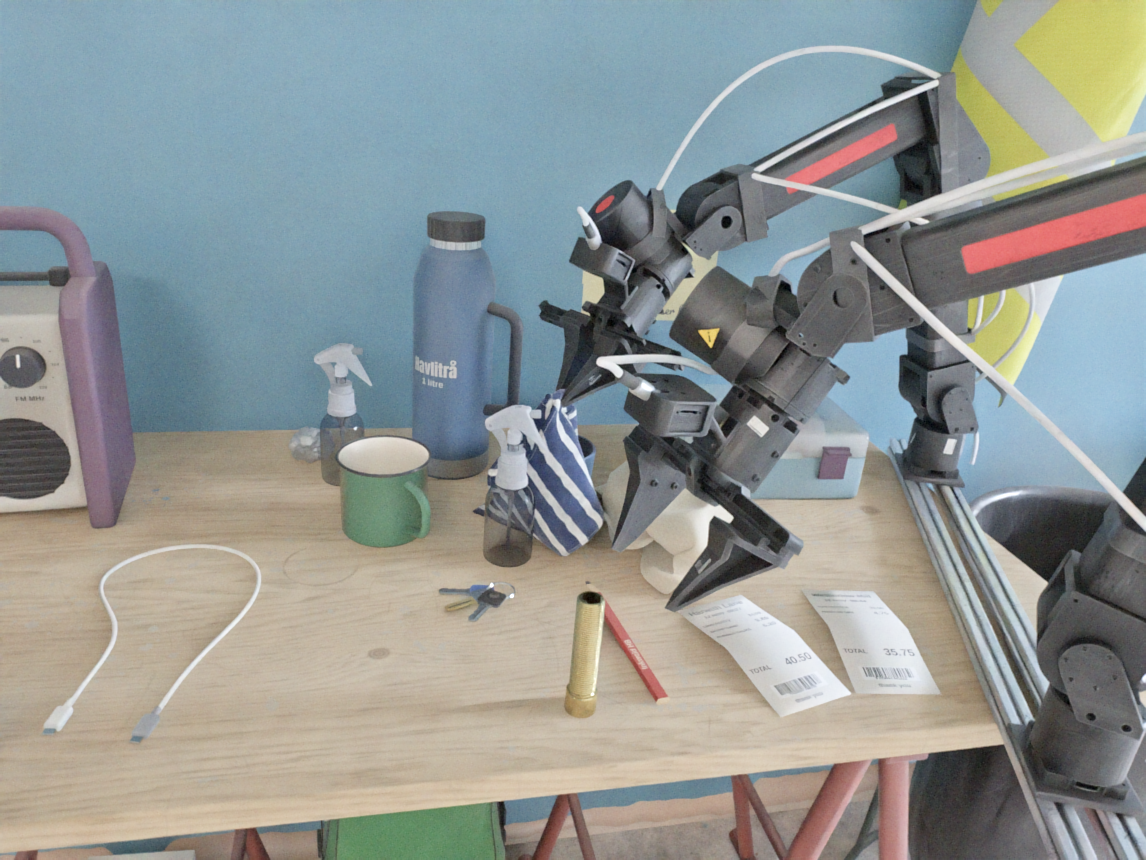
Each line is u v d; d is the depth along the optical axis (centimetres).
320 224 103.0
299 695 65.7
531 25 99.1
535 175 105.9
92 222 97.8
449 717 64.7
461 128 102.0
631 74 103.5
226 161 98.2
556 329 114.3
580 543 84.4
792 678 71.0
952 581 83.5
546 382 117.0
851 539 93.9
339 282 106.2
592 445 96.6
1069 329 131.2
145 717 61.5
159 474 96.2
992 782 112.9
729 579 60.1
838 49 81.3
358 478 82.5
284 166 99.7
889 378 128.0
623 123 105.6
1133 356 135.8
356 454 88.6
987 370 52.1
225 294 103.9
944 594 85.1
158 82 93.7
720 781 154.5
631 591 81.8
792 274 118.2
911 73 89.1
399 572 81.9
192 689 65.4
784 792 158.8
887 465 112.6
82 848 131.8
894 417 131.0
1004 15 98.8
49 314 78.2
